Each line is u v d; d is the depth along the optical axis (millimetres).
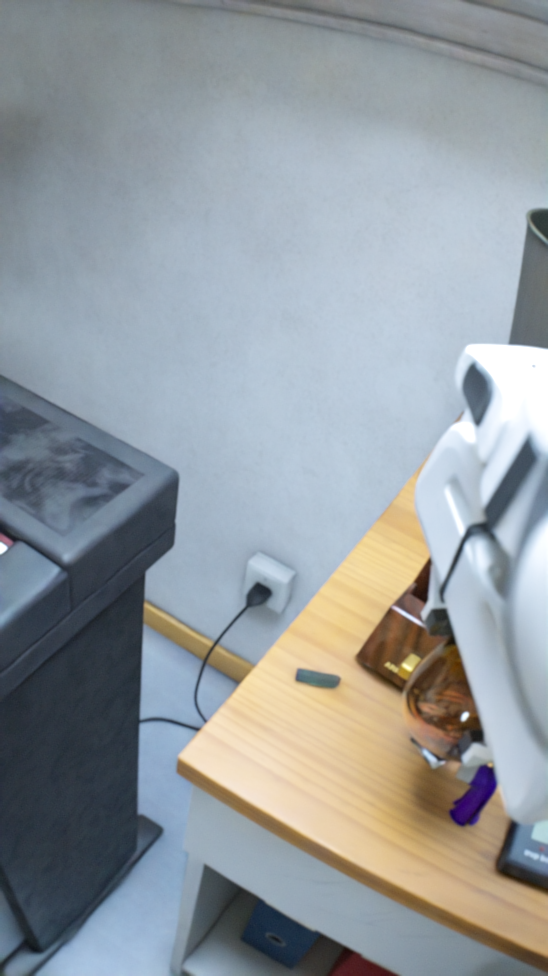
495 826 469
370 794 483
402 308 891
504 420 280
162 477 631
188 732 1322
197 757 489
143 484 620
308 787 482
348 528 1107
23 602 516
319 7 713
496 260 796
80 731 712
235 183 925
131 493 609
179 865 1111
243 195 928
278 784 481
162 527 655
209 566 1321
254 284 988
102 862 968
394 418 973
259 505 1182
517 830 446
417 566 667
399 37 698
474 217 784
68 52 948
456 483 375
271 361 1036
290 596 1246
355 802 476
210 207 964
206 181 946
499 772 312
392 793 485
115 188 1030
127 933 1000
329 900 505
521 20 559
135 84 923
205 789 491
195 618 1421
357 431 1015
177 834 1156
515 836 442
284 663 564
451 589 372
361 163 823
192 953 926
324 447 1059
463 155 754
